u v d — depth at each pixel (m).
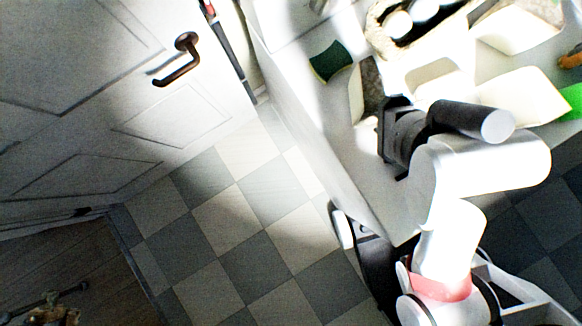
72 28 0.470
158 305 1.564
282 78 0.730
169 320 1.559
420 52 0.682
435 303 0.408
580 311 1.479
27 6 0.400
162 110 0.902
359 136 0.674
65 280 1.597
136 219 1.605
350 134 0.675
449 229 0.327
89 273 1.594
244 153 1.606
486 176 0.289
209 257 1.574
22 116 0.578
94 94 0.650
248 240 1.572
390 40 0.604
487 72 0.673
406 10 0.683
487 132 0.274
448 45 0.681
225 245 1.575
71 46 0.500
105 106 0.707
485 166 0.287
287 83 0.706
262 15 0.583
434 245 0.371
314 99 0.685
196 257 1.577
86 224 1.615
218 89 0.992
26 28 0.427
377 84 0.556
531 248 1.510
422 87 0.631
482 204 1.536
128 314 1.570
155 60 0.660
